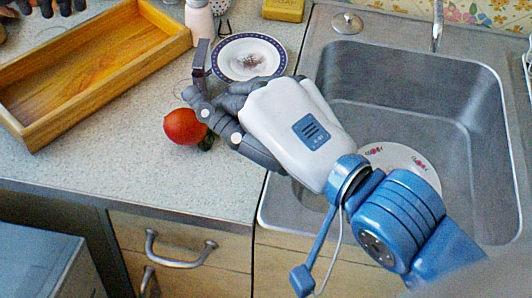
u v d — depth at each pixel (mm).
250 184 769
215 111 621
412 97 1109
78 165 762
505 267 123
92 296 822
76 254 743
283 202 755
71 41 906
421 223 529
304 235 722
